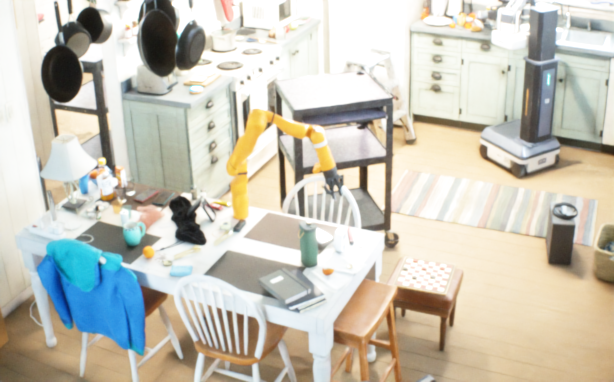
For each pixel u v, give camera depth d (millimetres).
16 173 4853
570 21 6954
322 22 7360
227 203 4521
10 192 4826
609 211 5911
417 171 6596
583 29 6957
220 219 4399
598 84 6578
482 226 5772
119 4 5469
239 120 6158
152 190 4704
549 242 5306
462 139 7169
